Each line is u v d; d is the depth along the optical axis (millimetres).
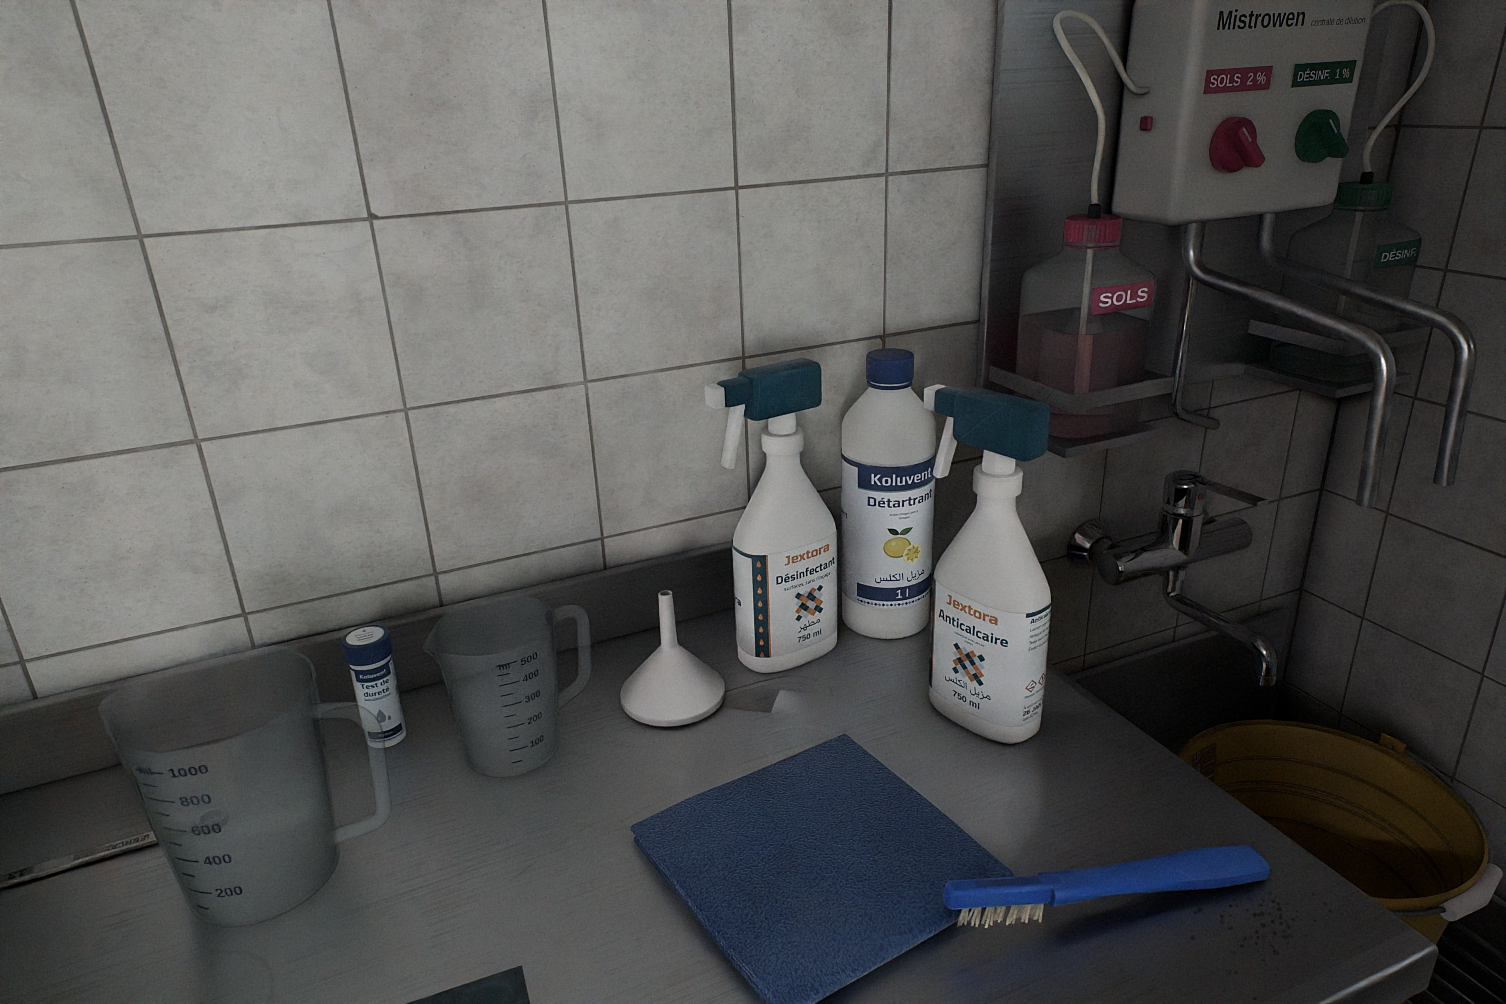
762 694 868
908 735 809
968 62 920
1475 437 1160
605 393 887
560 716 850
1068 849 688
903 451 867
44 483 735
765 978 584
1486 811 1236
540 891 670
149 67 677
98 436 739
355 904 666
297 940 641
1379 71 1114
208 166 709
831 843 682
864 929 613
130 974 623
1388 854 1156
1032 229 998
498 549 896
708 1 807
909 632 942
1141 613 1289
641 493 935
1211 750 1195
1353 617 1345
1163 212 961
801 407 831
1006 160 958
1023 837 700
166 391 746
